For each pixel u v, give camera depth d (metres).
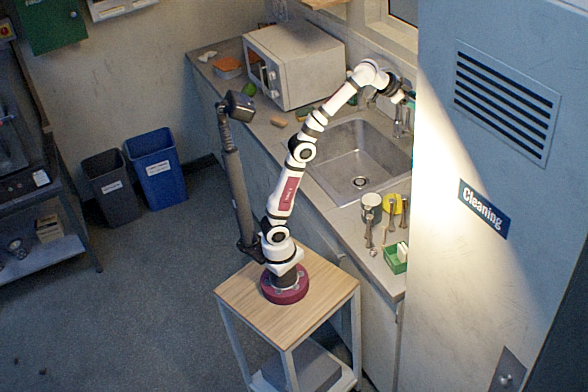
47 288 2.986
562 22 0.706
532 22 0.760
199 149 3.680
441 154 1.142
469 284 1.225
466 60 0.940
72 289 2.964
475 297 1.219
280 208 1.551
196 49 3.240
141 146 3.398
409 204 1.921
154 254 3.135
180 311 2.773
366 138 2.433
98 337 2.674
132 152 3.390
